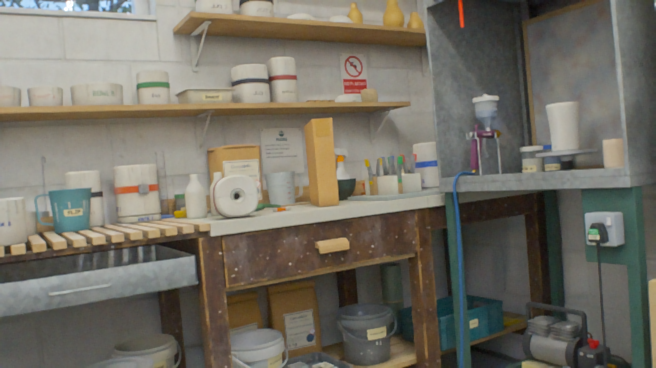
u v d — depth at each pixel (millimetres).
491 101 2061
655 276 2000
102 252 1955
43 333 1928
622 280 2115
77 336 1986
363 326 2032
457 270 2023
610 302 2165
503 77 2210
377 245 1924
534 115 2219
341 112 2560
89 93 1854
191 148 2220
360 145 2632
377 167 2143
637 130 1432
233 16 2067
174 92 2190
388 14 2558
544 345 1923
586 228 1502
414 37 2609
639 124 1438
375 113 2683
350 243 1868
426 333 2026
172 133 2182
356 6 2546
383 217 1940
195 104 2017
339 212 1835
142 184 1922
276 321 2163
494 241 2669
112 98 1892
